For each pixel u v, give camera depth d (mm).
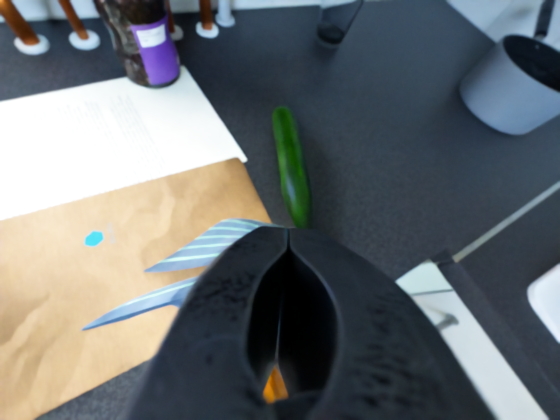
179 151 319
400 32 583
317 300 72
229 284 63
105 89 339
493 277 328
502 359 343
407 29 597
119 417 198
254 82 406
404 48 553
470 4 680
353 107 428
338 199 335
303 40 489
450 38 621
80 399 199
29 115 300
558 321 307
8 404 189
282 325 105
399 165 387
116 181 284
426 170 394
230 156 331
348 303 60
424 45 578
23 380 196
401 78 497
